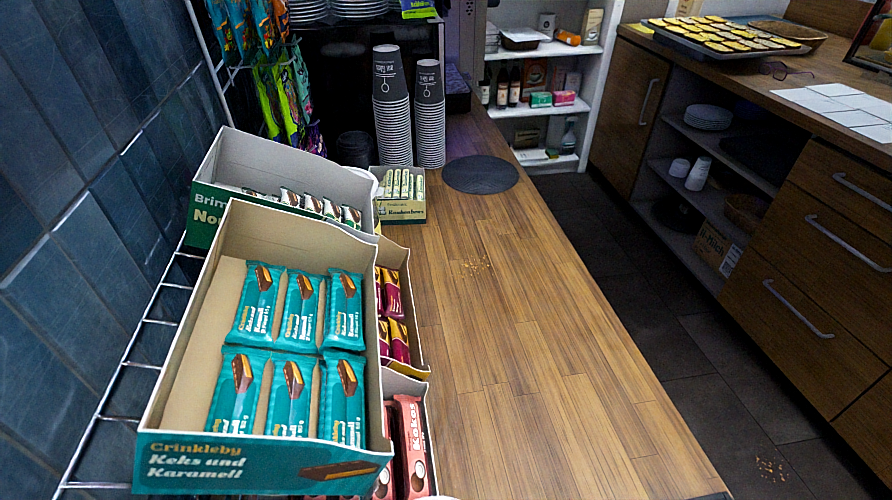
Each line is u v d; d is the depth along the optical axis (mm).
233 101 814
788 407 1598
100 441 366
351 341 473
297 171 628
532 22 2565
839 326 1360
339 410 397
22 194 319
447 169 1166
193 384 387
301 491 356
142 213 467
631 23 2357
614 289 2076
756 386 1665
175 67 588
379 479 468
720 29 1906
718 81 1713
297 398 404
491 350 710
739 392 1646
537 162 2842
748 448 1482
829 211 1349
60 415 327
